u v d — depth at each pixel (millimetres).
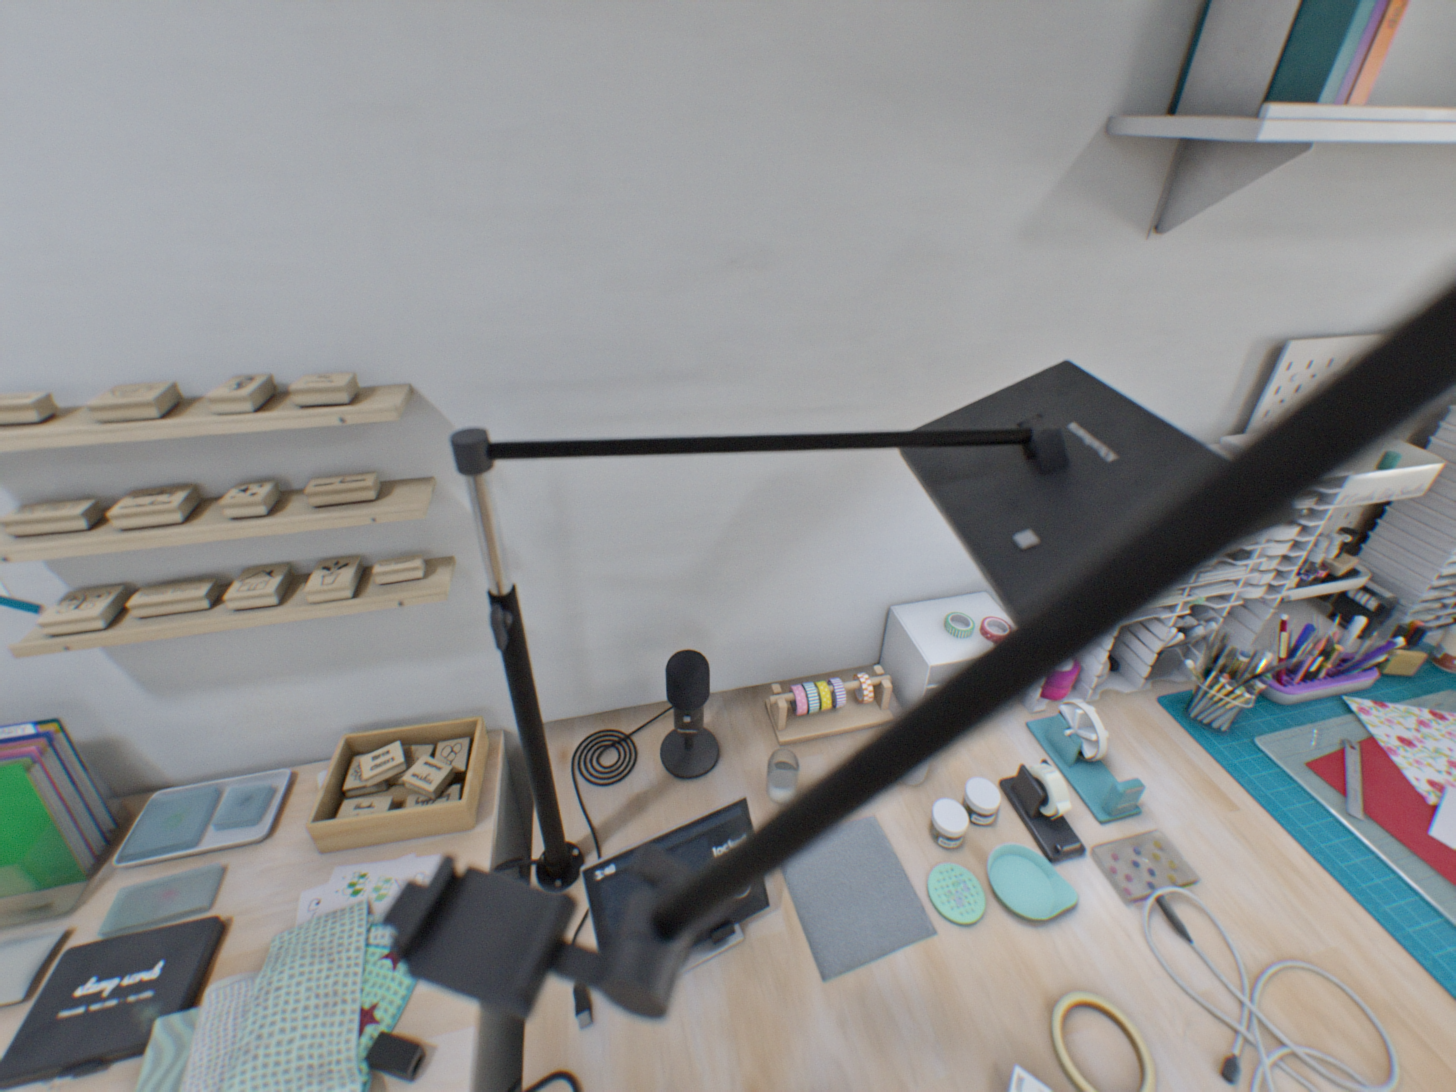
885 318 786
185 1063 601
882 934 737
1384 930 751
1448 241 938
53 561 695
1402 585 1130
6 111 513
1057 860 809
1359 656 1074
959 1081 627
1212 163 732
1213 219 826
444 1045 637
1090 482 515
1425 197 888
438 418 717
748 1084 623
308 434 692
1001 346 846
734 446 514
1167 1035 662
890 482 916
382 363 674
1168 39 699
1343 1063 644
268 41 529
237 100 542
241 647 802
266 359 646
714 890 254
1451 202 903
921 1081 627
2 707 766
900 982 698
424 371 688
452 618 854
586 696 984
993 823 857
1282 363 947
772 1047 648
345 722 899
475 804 840
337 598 724
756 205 684
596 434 772
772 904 765
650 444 508
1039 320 839
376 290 639
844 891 776
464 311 668
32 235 555
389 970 681
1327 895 784
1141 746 965
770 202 686
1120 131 713
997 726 993
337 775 849
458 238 633
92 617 671
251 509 660
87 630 677
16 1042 617
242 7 515
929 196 723
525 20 561
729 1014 671
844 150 677
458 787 847
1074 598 152
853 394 829
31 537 631
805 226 707
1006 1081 628
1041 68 683
